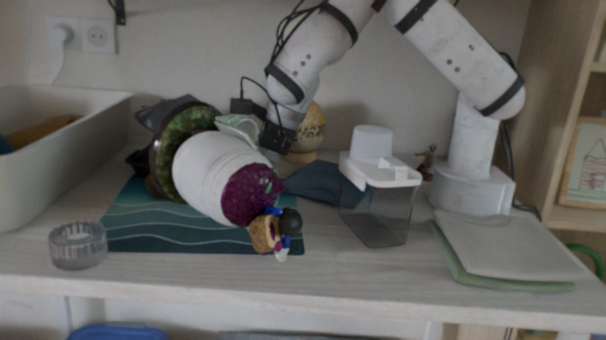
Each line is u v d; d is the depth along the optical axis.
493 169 0.979
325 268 0.715
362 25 0.847
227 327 1.516
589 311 0.659
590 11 0.907
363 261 0.742
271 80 0.842
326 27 0.801
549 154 1.017
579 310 0.660
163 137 0.789
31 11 1.136
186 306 1.490
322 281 0.681
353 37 0.848
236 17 1.185
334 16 0.824
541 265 0.695
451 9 0.734
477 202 0.909
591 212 1.105
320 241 0.793
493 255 0.713
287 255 0.743
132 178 0.991
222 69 1.231
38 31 1.206
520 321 0.653
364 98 1.251
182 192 0.736
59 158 0.848
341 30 0.826
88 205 0.860
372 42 1.200
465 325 1.431
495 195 0.904
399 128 1.277
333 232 0.828
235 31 1.197
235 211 0.684
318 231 0.827
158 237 0.764
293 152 1.159
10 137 1.021
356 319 1.496
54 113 1.192
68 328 1.442
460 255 0.723
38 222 0.787
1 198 0.718
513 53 1.204
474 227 0.802
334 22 0.814
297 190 0.965
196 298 0.649
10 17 1.195
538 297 0.683
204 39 1.205
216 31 1.198
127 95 1.137
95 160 1.008
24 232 0.753
